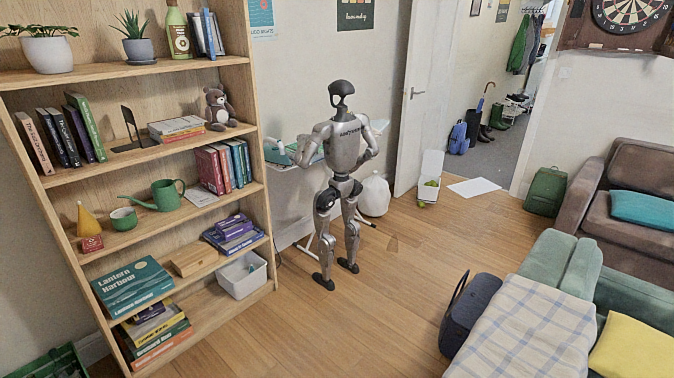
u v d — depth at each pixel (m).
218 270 2.023
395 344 1.868
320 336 1.909
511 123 5.558
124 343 1.681
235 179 1.771
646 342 1.263
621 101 2.574
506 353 0.970
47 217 1.219
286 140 2.278
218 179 1.676
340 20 2.289
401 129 2.988
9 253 1.356
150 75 1.504
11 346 1.465
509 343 1.014
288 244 2.622
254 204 1.983
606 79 2.587
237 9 1.458
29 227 1.377
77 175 1.174
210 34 1.371
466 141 4.233
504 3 4.323
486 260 2.504
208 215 1.973
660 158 2.333
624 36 2.423
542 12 5.671
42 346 1.558
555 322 1.079
